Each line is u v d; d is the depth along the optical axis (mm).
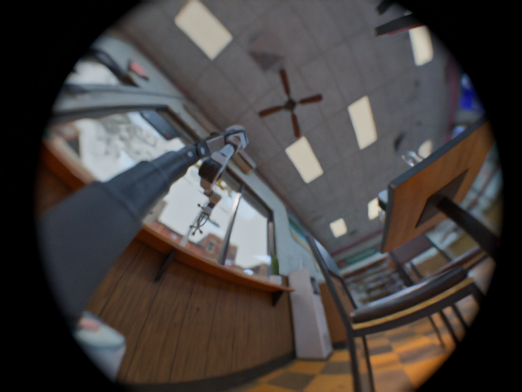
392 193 283
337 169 2968
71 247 65
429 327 417
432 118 1677
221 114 2101
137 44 876
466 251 1265
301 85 1782
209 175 459
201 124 1694
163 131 886
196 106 1742
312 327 920
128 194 177
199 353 390
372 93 1701
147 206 229
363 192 3478
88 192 107
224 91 1820
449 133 1720
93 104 366
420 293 166
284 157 2780
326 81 1692
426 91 1325
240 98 1933
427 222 411
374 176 3066
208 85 1710
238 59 1459
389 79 1430
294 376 475
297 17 970
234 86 1773
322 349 719
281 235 2171
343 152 2655
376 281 3871
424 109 1606
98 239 105
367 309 243
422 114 1702
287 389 343
